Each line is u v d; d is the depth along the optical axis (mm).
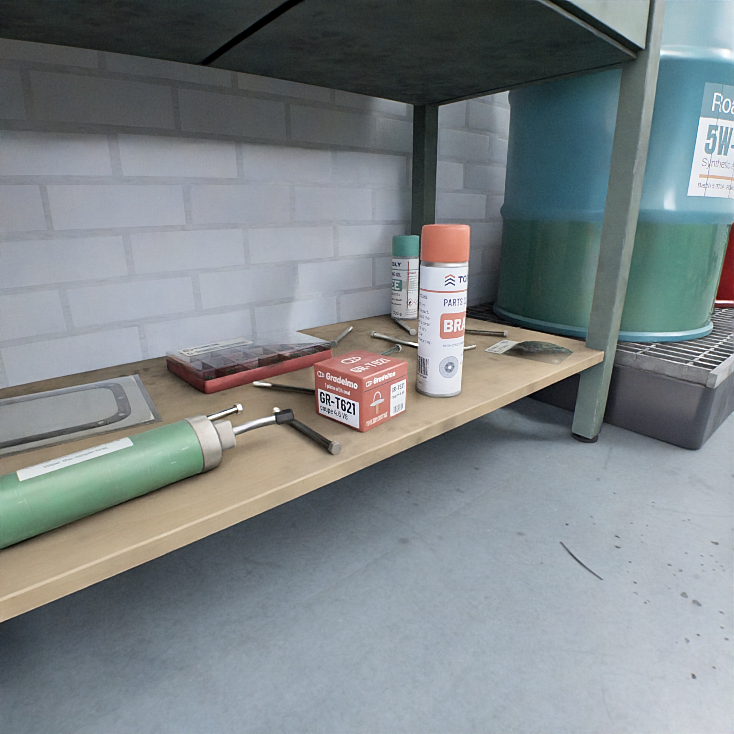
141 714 415
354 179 1098
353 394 538
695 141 885
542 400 1127
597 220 982
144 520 387
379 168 1137
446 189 1309
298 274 1070
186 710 420
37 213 719
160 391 677
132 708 420
